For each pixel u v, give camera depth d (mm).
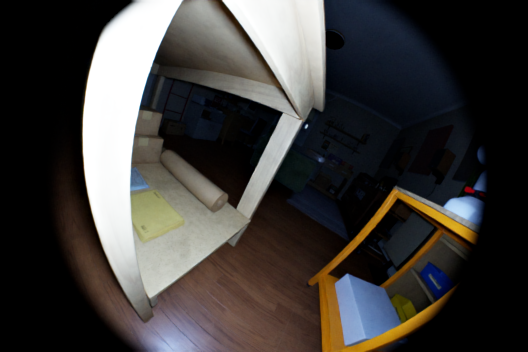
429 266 452
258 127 3048
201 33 255
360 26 970
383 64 1300
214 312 375
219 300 425
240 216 627
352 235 1580
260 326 385
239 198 1221
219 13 168
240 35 229
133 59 56
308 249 976
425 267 473
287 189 2083
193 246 374
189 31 254
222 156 2083
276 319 431
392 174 2071
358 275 882
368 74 1678
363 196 1844
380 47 1082
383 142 2645
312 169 1550
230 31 222
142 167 562
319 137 3260
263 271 646
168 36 300
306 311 503
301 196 2071
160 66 805
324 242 1161
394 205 1067
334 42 1351
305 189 2565
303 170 1582
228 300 440
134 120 80
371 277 905
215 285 475
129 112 73
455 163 820
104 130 64
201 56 427
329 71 2212
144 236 291
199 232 434
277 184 2080
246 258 681
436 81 917
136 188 431
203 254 367
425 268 470
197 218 486
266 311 452
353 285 466
